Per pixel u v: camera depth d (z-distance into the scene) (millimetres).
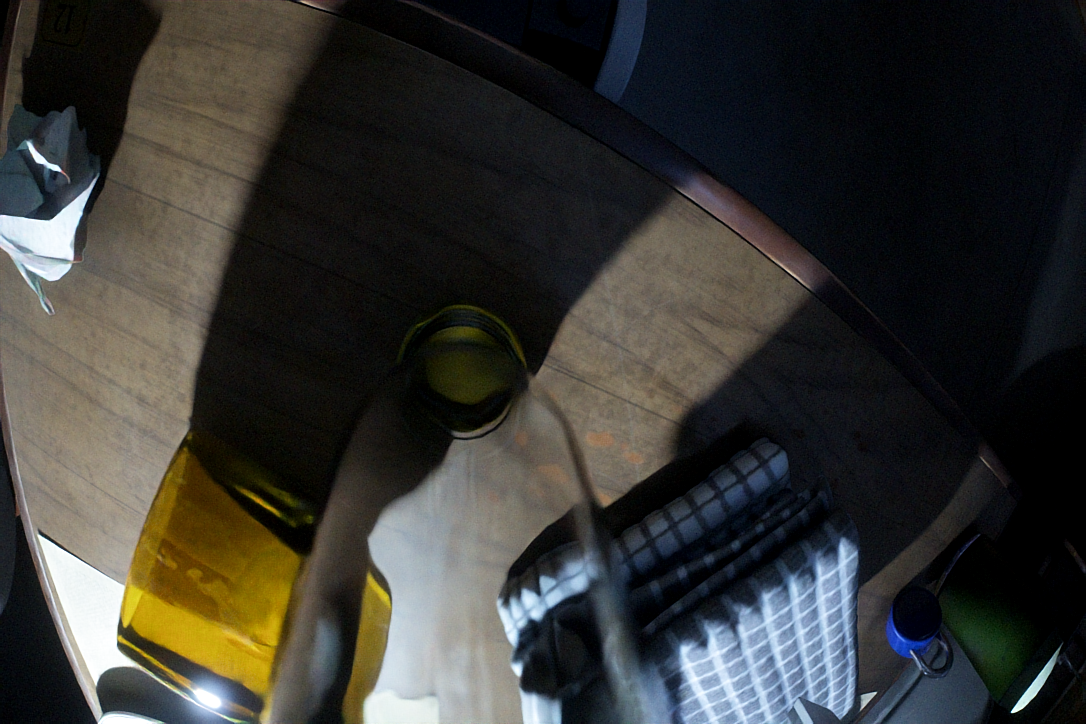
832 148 902
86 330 128
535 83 130
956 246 1061
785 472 177
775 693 173
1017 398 1437
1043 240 1125
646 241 156
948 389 1284
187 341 140
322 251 139
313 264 140
